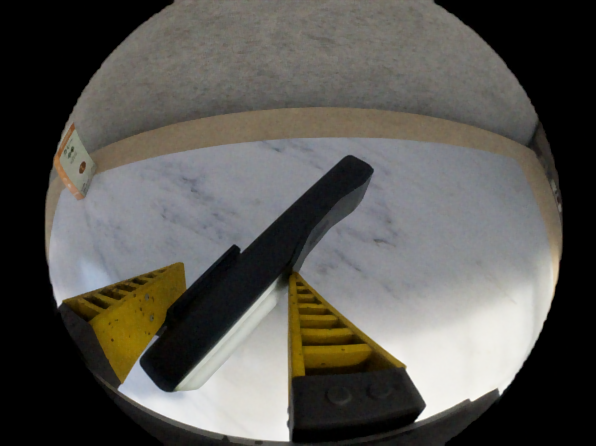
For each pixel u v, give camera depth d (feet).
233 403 0.581
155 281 0.245
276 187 0.976
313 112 1.247
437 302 0.762
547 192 1.172
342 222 0.909
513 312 0.710
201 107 1.372
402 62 1.158
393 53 1.101
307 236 0.343
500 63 0.801
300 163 1.044
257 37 0.980
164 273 0.275
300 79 1.295
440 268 0.827
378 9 0.797
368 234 0.888
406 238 0.885
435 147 1.165
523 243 0.890
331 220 0.429
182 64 1.025
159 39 0.776
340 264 0.829
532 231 0.933
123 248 0.814
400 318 0.738
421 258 0.846
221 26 0.856
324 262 0.831
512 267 0.823
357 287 0.791
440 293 0.778
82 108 0.866
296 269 0.354
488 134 1.358
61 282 0.665
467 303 0.754
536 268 0.812
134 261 0.792
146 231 0.858
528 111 1.154
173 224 0.879
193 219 0.893
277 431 0.538
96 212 0.893
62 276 0.685
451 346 0.675
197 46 0.940
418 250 0.862
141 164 1.042
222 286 0.285
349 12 0.846
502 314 0.714
